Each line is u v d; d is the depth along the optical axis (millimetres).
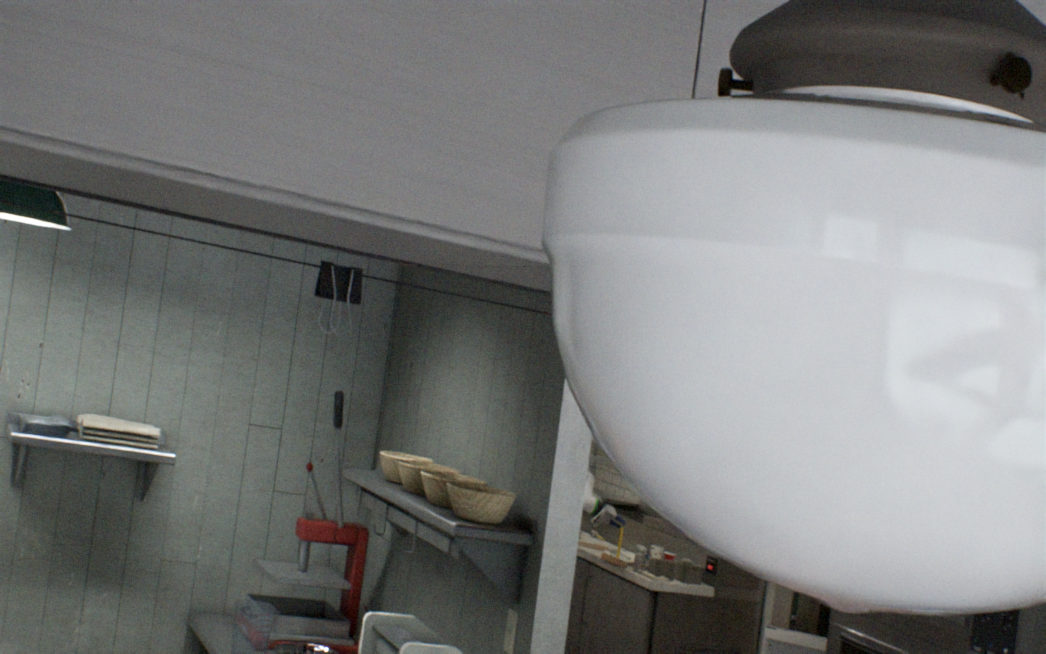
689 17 1073
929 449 570
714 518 651
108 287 5137
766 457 601
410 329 5449
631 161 625
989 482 575
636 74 1054
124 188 1290
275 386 5432
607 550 9414
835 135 562
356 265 5564
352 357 5569
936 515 587
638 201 619
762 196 575
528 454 4271
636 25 1052
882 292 560
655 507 708
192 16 904
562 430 4102
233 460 5367
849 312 564
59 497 5084
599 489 11012
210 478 5329
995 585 625
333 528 5168
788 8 700
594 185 650
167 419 5249
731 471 618
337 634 5058
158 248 5214
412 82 973
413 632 4445
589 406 699
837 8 669
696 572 8565
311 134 942
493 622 4348
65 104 870
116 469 5171
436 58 981
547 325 4266
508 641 4212
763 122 580
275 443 5439
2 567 5003
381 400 5630
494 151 1003
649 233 612
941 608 660
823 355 570
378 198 965
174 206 1415
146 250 5194
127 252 5164
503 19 1003
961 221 547
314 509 5519
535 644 4085
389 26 964
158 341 5225
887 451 574
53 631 5089
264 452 5421
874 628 6312
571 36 1028
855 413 573
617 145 635
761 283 580
